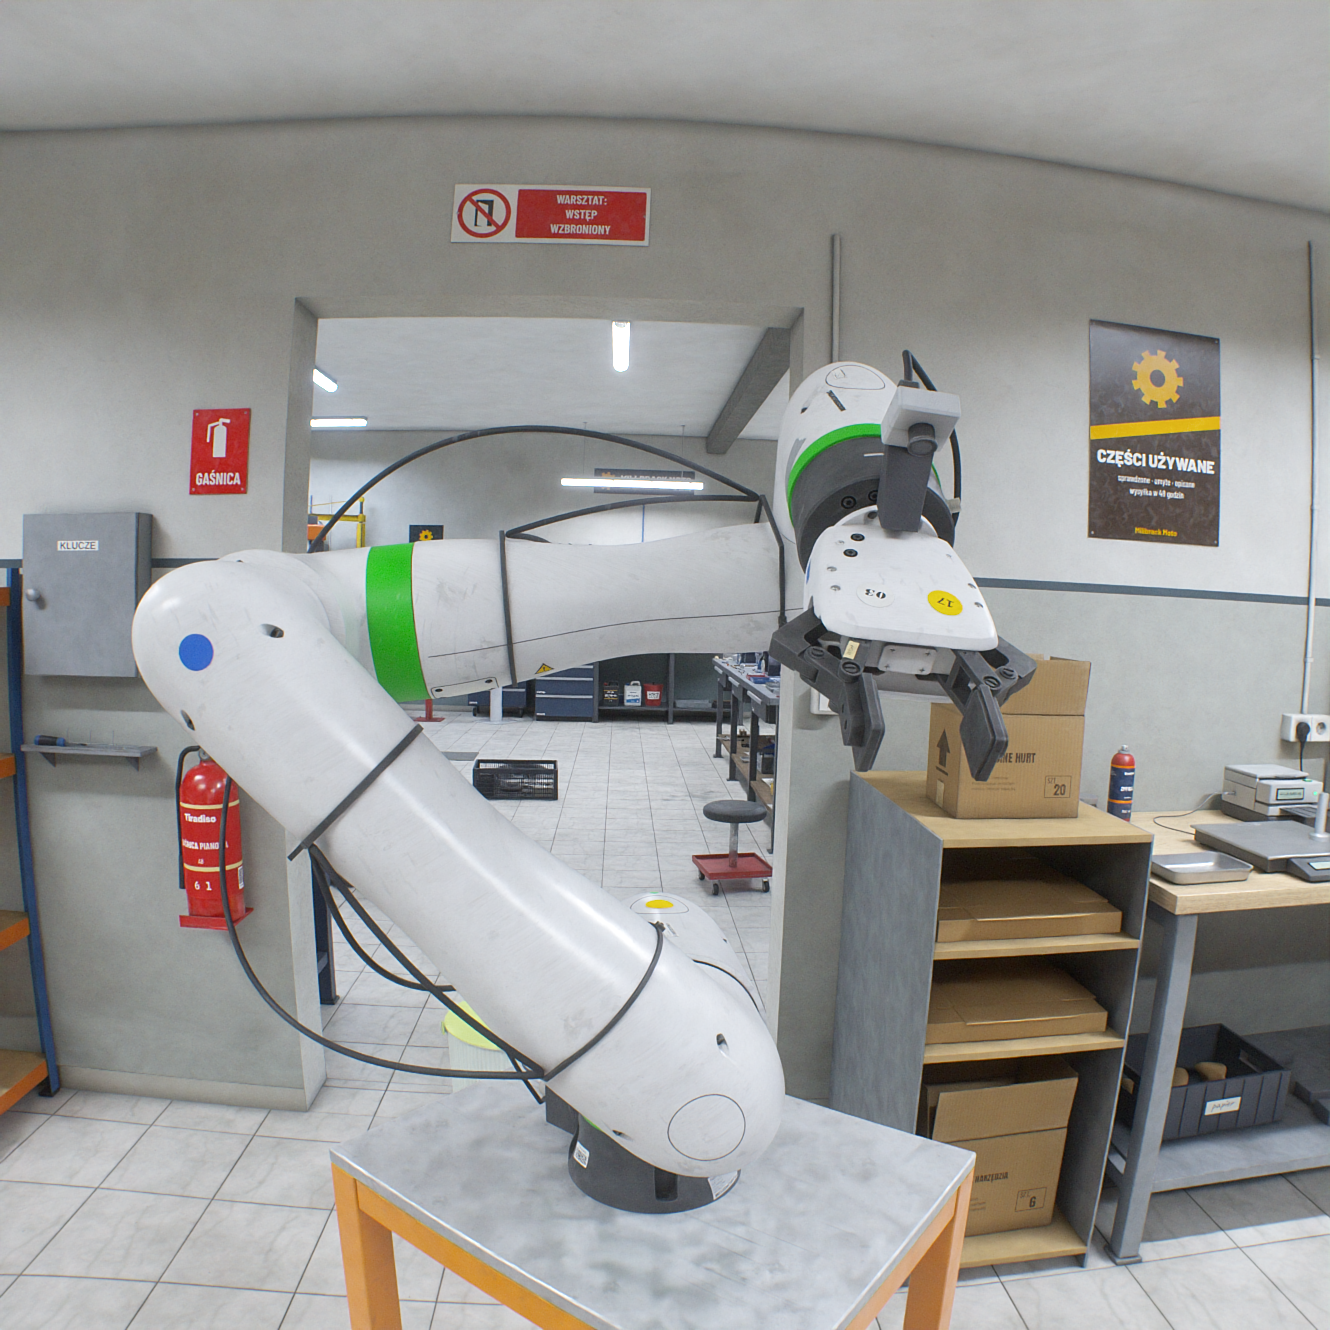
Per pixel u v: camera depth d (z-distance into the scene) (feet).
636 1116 1.806
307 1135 7.553
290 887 7.834
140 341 7.260
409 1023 10.018
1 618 7.350
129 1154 6.875
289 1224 6.293
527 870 1.822
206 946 7.747
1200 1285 5.769
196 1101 7.842
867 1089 6.974
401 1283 5.797
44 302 7.146
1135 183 7.834
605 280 7.555
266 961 7.802
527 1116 2.894
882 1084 6.585
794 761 8.023
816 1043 8.264
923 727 8.089
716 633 2.425
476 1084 3.081
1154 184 7.849
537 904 1.793
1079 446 7.996
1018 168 7.740
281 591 1.762
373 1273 2.595
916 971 5.984
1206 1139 6.612
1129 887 6.027
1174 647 8.226
